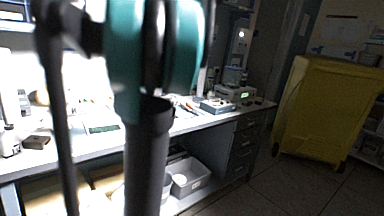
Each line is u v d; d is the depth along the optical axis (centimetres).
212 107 138.2
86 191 134.0
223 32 203.5
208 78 187.3
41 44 14.8
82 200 134.4
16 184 128.9
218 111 138.1
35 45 15.0
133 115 22.9
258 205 190.1
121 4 18.3
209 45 23.1
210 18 22.8
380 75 200.2
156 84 21.2
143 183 29.1
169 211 153.6
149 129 24.7
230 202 188.9
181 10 19.8
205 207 179.6
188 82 21.7
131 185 29.6
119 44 18.3
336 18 314.5
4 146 71.5
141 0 19.2
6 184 72.1
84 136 93.5
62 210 112.8
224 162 179.2
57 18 14.2
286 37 301.8
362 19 292.3
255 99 179.5
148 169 28.1
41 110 111.8
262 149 289.4
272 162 261.6
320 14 329.4
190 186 167.2
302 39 328.8
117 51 18.5
